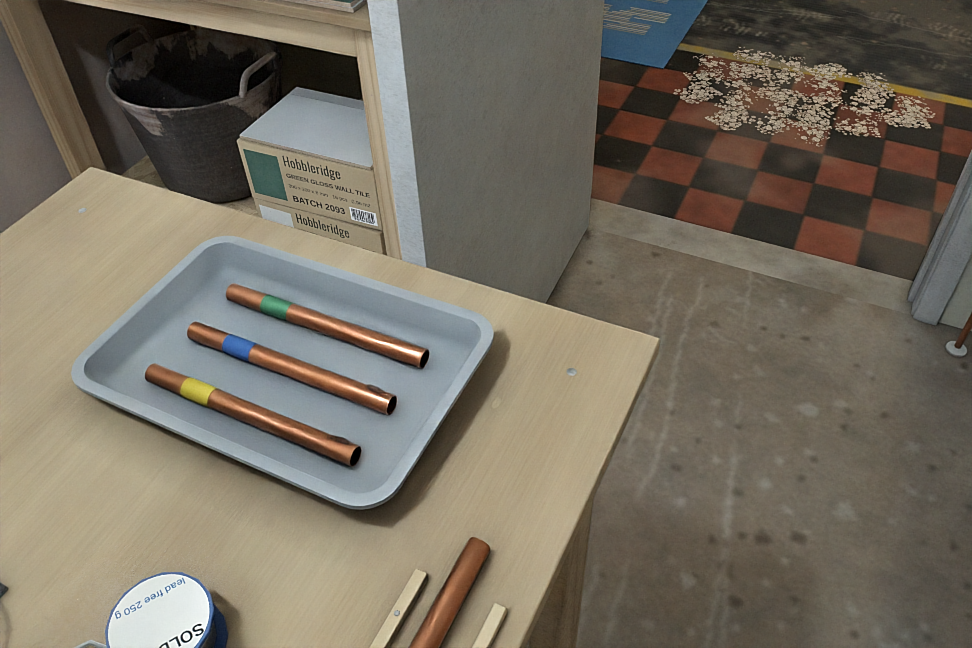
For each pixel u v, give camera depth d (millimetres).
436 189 1134
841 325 1803
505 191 1407
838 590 1365
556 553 498
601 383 593
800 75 2591
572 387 591
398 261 697
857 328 1795
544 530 510
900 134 2334
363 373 603
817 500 1492
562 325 636
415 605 478
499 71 1233
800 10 2926
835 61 2650
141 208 766
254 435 566
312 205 1625
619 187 2195
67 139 1792
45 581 495
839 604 1348
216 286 677
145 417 548
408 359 599
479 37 1130
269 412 562
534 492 530
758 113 2436
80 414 590
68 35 1851
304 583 490
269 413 561
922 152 2267
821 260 1959
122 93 1850
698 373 1721
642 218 2098
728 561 1413
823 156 2267
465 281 676
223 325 644
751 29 2829
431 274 684
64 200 781
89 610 481
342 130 1583
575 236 1971
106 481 547
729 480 1531
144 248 724
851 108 2440
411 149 1036
